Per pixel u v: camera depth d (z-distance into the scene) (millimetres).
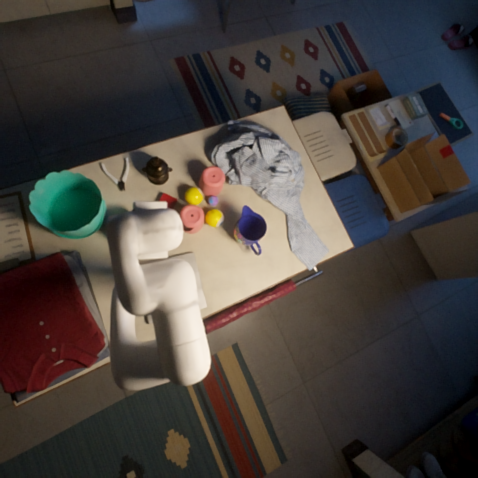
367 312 1878
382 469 1439
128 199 1004
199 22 2101
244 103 2026
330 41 2287
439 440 1653
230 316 1069
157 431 1520
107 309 921
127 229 464
